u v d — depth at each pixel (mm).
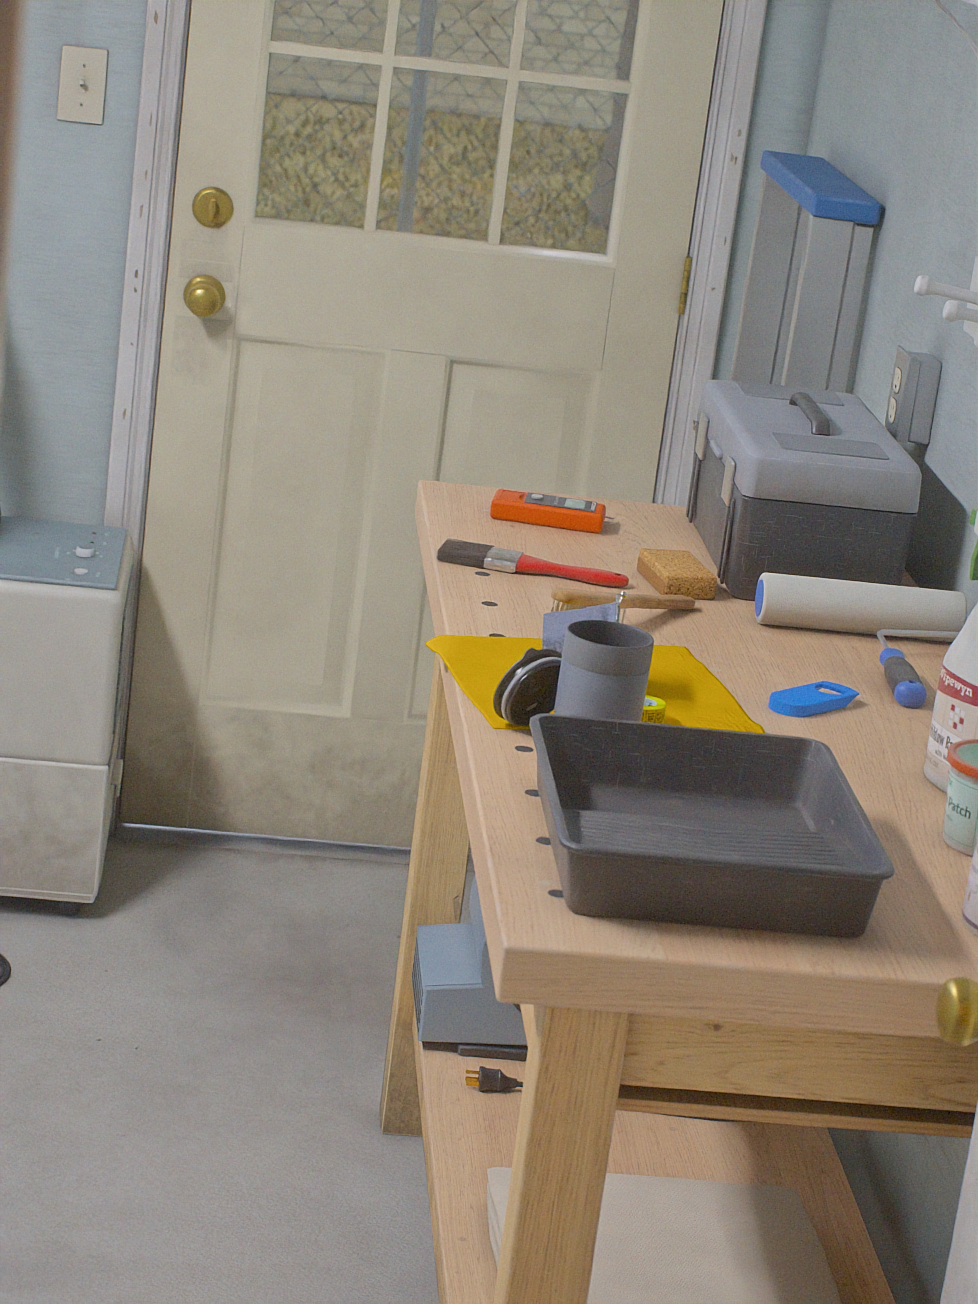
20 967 4245
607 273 4570
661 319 4598
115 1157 3724
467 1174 3270
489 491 3695
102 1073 3948
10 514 4621
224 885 4639
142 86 4415
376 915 4597
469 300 4567
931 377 3553
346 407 4609
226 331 4555
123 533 4546
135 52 4414
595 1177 2394
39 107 4429
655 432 4654
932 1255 3218
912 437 3575
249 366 4583
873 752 2868
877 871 2363
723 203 4531
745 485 3305
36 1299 3370
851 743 2887
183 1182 3682
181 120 4451
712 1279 3007
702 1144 3414
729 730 2669
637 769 2663
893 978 2322
